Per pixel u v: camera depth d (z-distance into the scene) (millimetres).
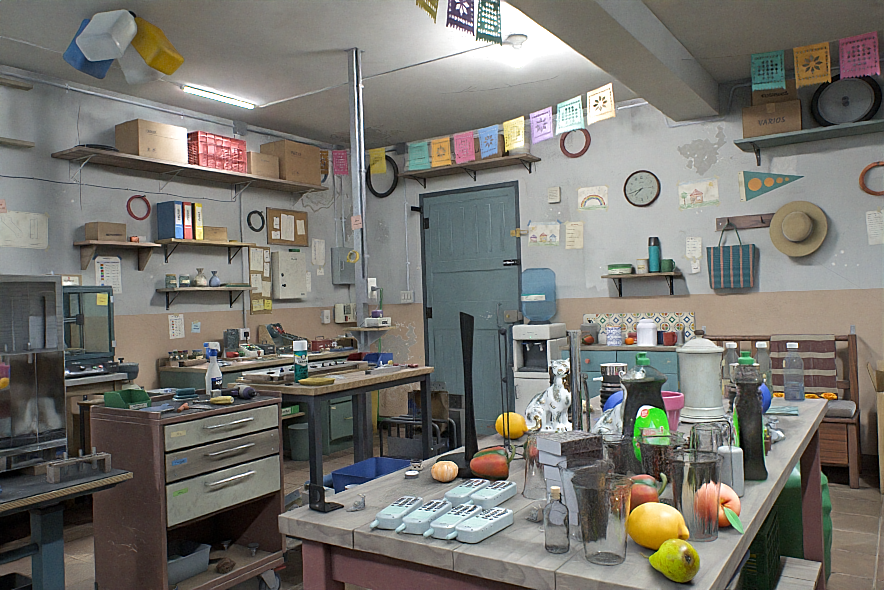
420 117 5459
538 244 5597
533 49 4039
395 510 1286
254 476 2680
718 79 4747
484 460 1524
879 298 4322
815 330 4519
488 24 2772
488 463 1519
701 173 4898
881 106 4305
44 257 4137
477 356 5946
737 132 4766
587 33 3232
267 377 3099
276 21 3508
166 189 4844
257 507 2871
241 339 5287
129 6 3274
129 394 2661
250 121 5397
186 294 4949
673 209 5009
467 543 1169
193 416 2461
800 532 2646
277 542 2808
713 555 1077
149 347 4692
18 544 3539
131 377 4189
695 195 4921
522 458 1748
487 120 5626
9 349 2341
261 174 5207
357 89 3931
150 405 2589
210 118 5177
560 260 5497
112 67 4056
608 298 5284
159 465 2348
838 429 4015
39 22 3418
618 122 5225
